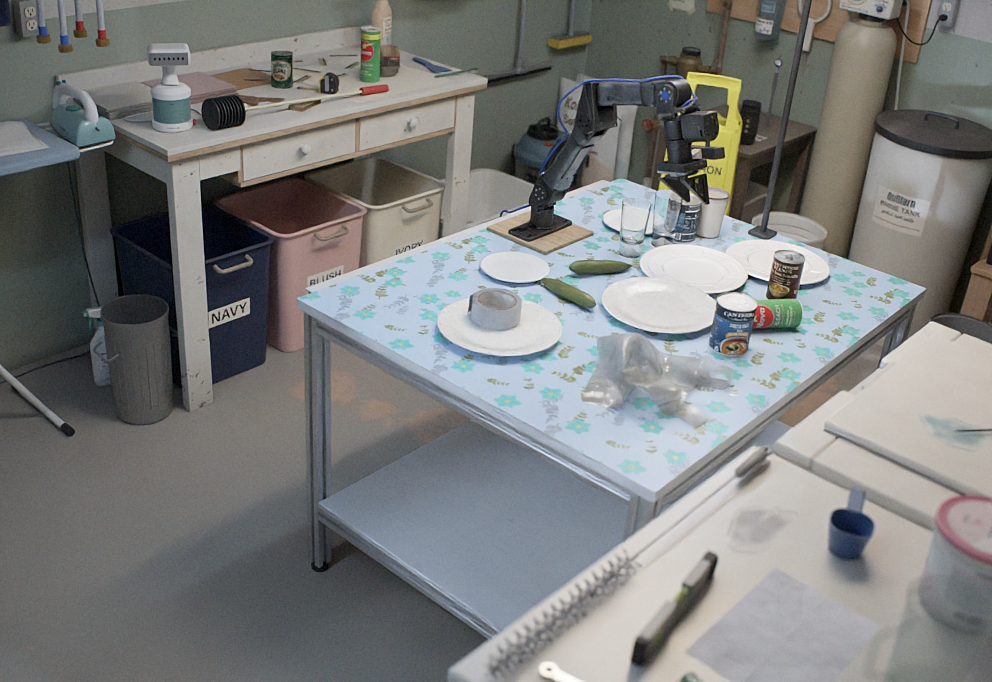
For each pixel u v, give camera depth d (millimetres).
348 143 3479
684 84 2401
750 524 1617
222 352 3521
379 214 3816
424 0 4306
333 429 3380
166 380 3301
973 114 4079
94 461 3134
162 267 3301
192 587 2708
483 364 2241
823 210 4291
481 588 2449
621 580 1486
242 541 2879
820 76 4458
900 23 4142
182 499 3014
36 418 3301
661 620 1364
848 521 1587
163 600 2658
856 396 1941
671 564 1524
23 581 2671
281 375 3638
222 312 3449
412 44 4349
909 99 4232
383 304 2443
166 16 3476
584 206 3065
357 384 3625
